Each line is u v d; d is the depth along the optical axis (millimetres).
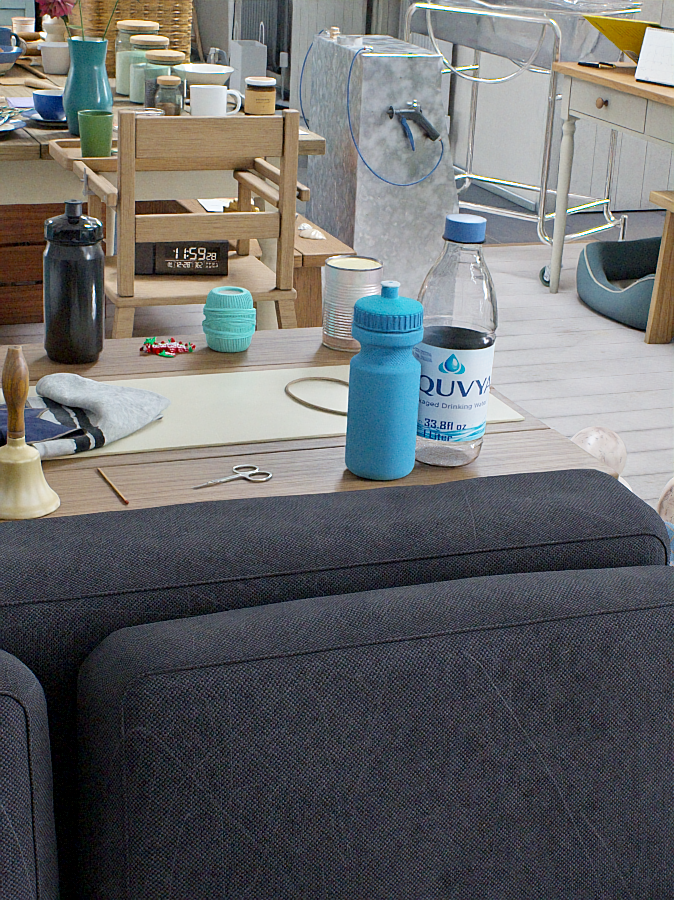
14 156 3501
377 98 4599
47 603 1306
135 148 3044
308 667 1269
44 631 1304
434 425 1756
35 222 4828
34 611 1300
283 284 3224
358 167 4650
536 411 4391
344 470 1763
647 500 3828
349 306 2145
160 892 1249
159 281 3245
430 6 5640
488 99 7093
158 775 1234
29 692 1208
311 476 1742
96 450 1774
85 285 2025
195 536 1383
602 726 1361
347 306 2145
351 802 1279
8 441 1605
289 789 1262
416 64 4602
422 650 1302
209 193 3773
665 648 1379
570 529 1475
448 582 1379
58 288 2024
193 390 1979
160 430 1843
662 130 4837
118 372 2040
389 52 4610
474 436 1771
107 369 2049
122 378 2019
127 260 3103
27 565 1317
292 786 1262
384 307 1681
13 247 4827
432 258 4816
